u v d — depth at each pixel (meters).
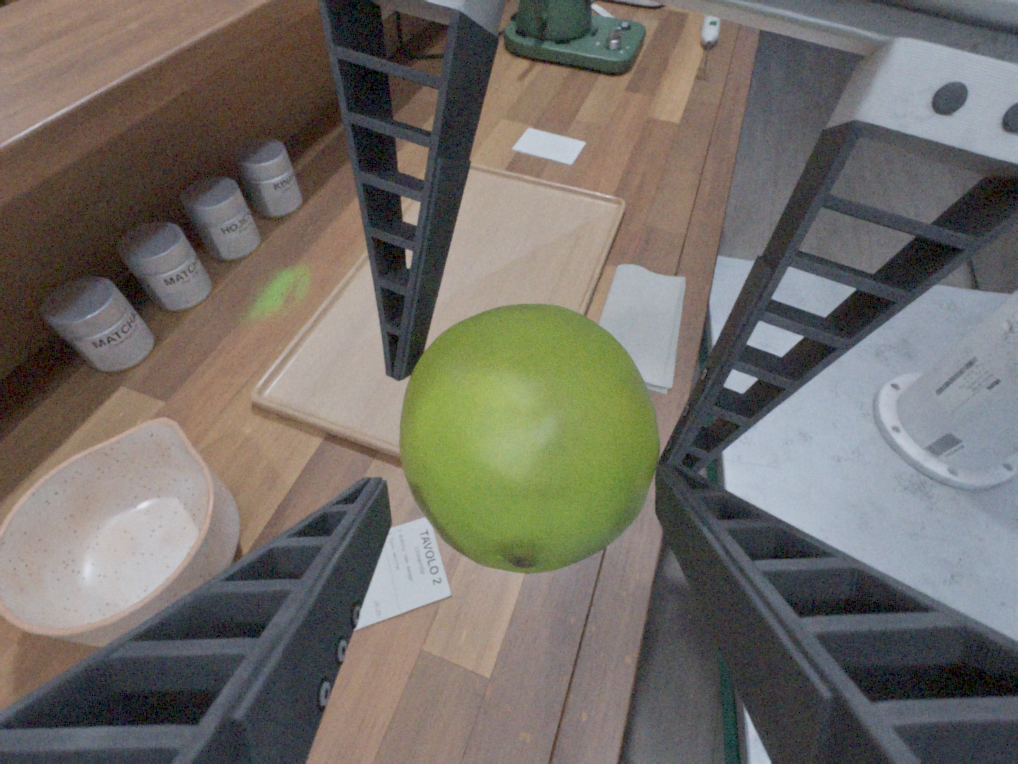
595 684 0.327
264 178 0.553
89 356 0.438
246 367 0.467
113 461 0.344
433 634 0.341
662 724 1.070
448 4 0.097
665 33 0.938
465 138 0.120
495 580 0.363
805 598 0.067
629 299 0.518
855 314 0.104
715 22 0.889
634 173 0.667
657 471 0.101
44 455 0.410
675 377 0.473
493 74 0.822
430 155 0.110
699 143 0.716
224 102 0.579
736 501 0.085
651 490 0.406
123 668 0.057
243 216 0.527
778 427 0.503
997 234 0.085
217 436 0.424
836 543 0.436
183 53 0.392
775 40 3.169
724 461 0.479
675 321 0.508
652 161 0.685
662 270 0.559
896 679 0.056
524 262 0.551
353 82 0.114
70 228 0.466
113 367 0.452
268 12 0.454
